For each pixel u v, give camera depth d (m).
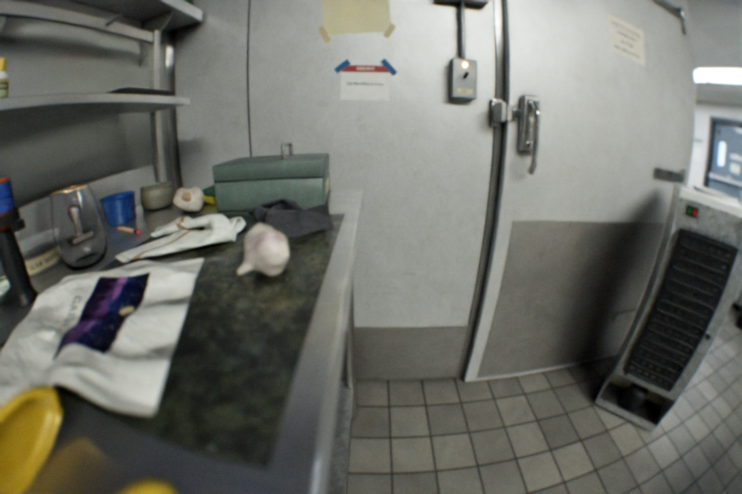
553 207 0.891
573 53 0.710
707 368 0.799
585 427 0.820
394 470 0.797
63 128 0.414
